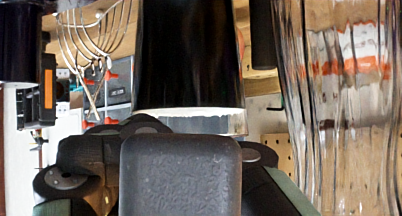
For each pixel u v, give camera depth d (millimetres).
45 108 647
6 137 2346
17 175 2215
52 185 191
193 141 76
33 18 385
